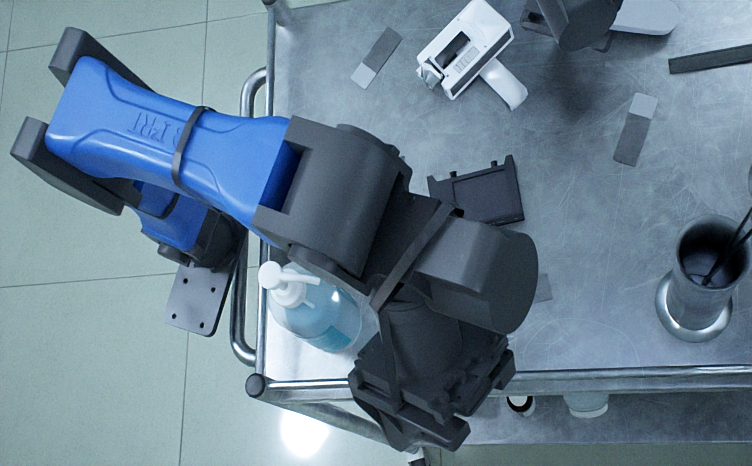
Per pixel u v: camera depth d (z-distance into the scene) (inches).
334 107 41.48
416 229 20.40
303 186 19.62
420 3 41.74
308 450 72.04
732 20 37.34
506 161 37.32
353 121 41.00
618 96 37.78
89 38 23.42
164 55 87.13
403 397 23.46
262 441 73.35
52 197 86.09
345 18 42.67
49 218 85.50
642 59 37.95
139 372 78.25
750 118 36.01
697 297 29.47
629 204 36.37
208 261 39.35
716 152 36.00
